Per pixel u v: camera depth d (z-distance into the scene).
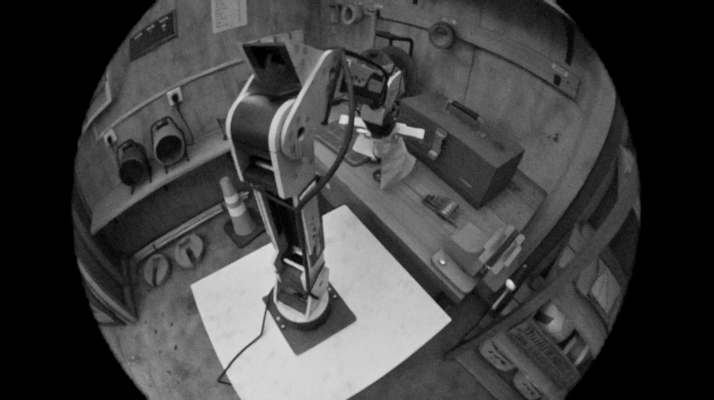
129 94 0.901
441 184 0.794
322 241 0.347
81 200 0.886
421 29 0.906
